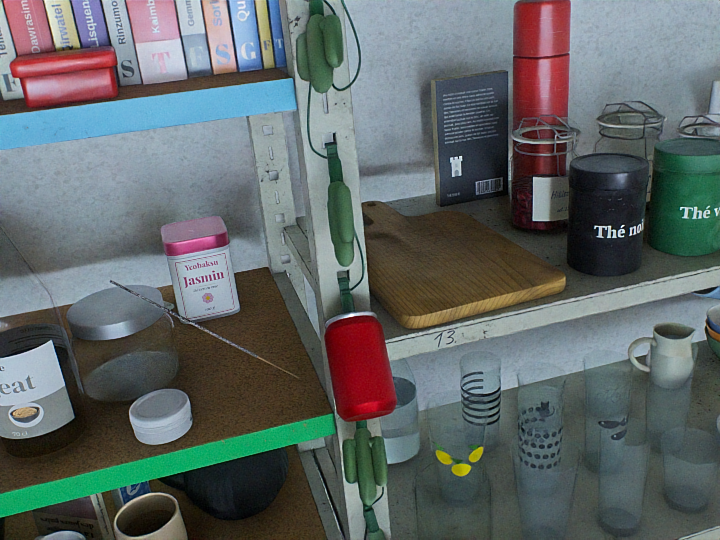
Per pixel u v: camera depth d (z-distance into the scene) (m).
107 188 1.121
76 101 0.534
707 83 1.370
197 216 1.179
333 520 0.997
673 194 0.771
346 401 0.584
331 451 1.138
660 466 1.042
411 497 1.026
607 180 0.717
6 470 0.649
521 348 1.479
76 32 0.569
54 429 0.646
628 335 1.551
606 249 0.747
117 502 1.021
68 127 0.526
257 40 0.612
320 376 0.752
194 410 0.713
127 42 0.587
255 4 0.602
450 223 0.903
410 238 0.867
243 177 1.177
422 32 1.173
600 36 1.268
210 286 0.881
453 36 1.191
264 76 0.580
